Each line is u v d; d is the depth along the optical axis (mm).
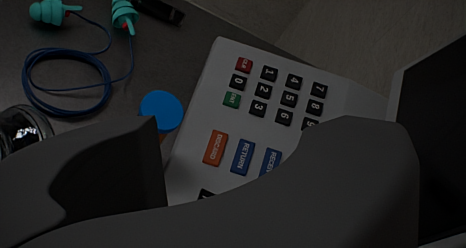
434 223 565
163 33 790
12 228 116
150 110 627
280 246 103
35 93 696
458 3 961
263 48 837
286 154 722
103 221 116
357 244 105
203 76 757
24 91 692
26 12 733
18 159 146
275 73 769
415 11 1102
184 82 771
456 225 541
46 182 132
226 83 757
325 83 779
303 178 124
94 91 723
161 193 196
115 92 732
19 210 122
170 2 813
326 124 165
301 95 765
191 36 803
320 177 124
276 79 771
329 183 122
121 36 766
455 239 537
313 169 128
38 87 697
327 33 1545
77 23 751
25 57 709
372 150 140
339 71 1338
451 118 620
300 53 1697
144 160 175
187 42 797
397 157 134
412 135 659
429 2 1063
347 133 155
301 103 759
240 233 108
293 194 119
